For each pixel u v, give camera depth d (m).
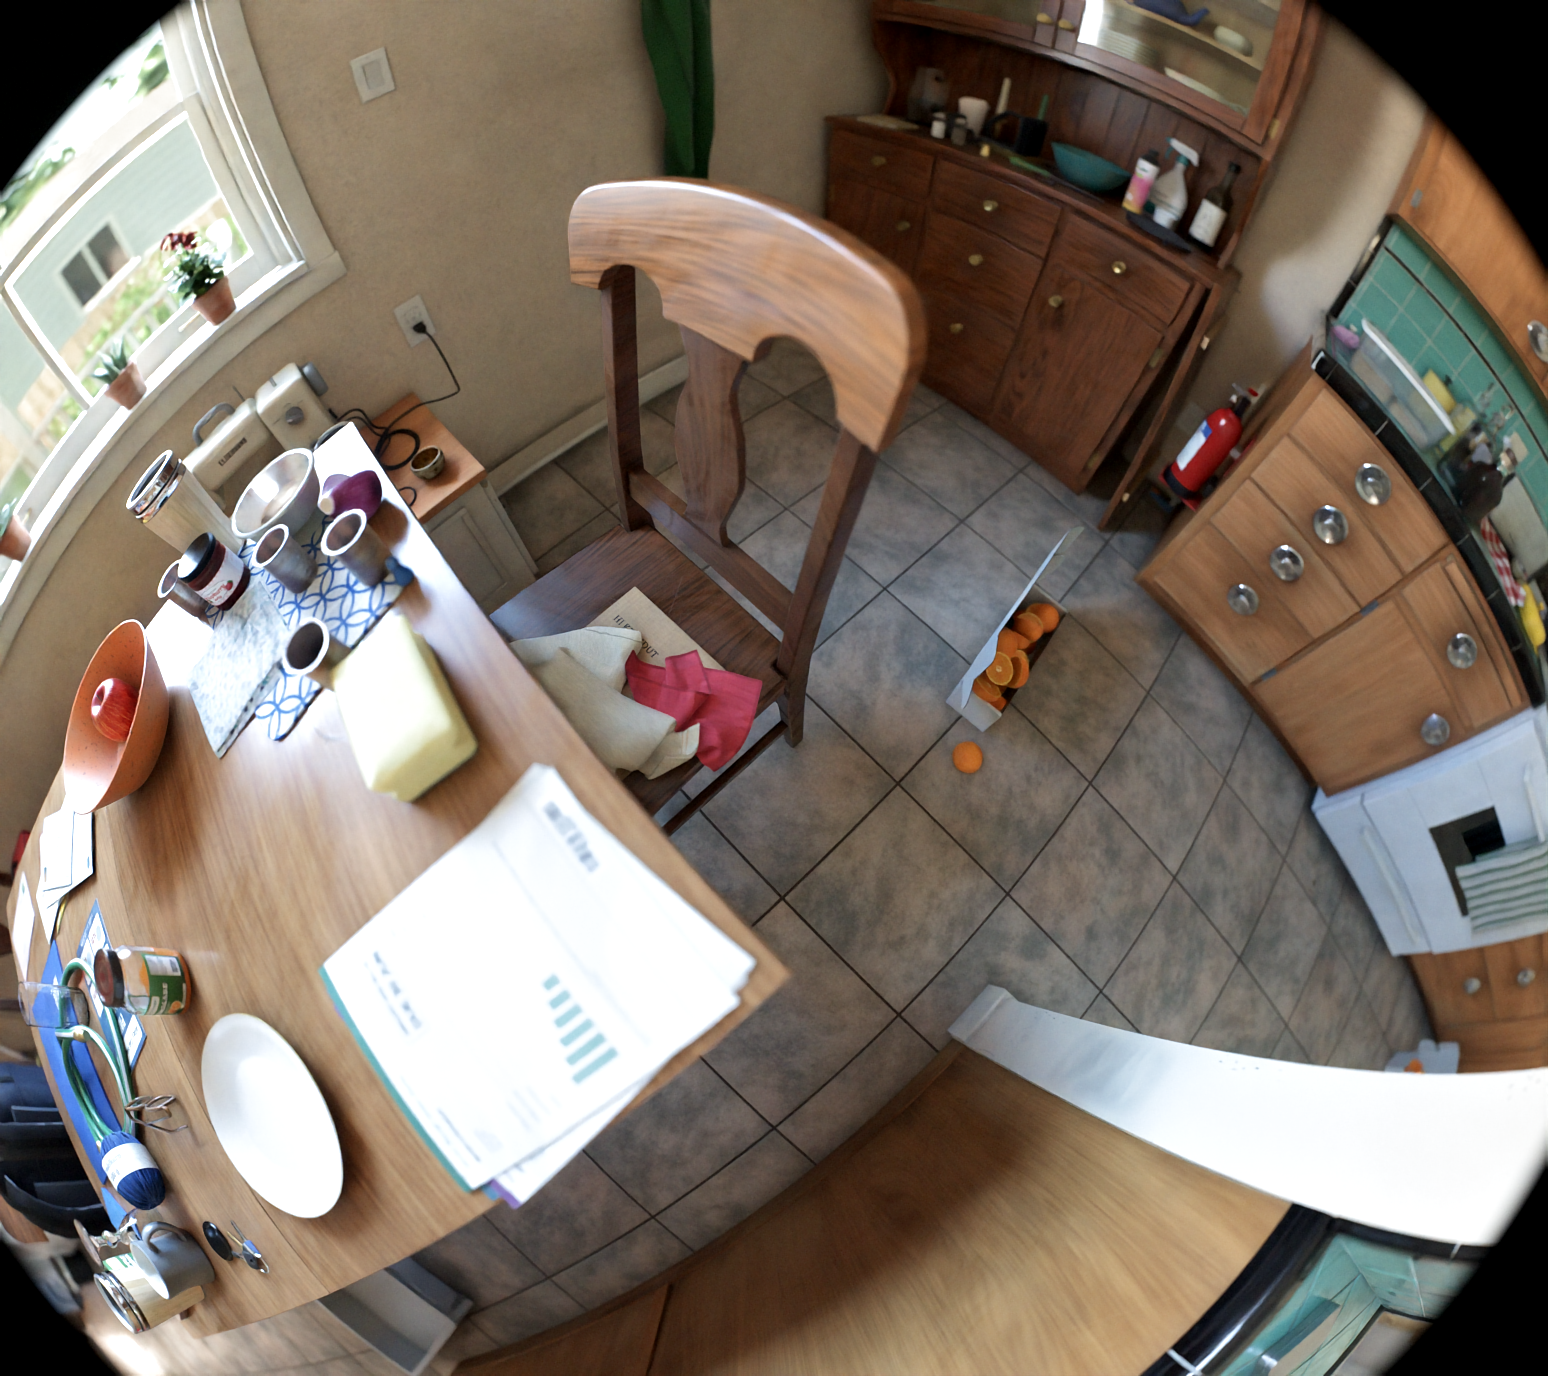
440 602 0.451
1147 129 0.596
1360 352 0.450
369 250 0.659
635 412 0.651
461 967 0.344
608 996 0.340
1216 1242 0.187
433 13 0.267
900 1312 0.370
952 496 1.430
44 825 0.345
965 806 1.136
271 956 0.338
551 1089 0.315
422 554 0.471
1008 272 1.040
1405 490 0.467
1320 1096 0.208
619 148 0.809
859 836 1.118
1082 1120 0.480
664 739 0.693
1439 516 0.407
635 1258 0.792
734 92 0.796
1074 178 0.784
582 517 1.407
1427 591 0.512
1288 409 0.625
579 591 0.794
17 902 0.298
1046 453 1.409
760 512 1.402
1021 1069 0.671
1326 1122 0.182
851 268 0.284
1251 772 1.144
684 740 0.695
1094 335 1.001
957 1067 0.855
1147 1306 0.180
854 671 1.245
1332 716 0.897
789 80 0.816
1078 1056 0.584
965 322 1.267
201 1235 0.198
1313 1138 0.183
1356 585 0.685
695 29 0.532
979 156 0.813
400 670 0.370
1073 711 1.209
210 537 0.400
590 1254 0.791
